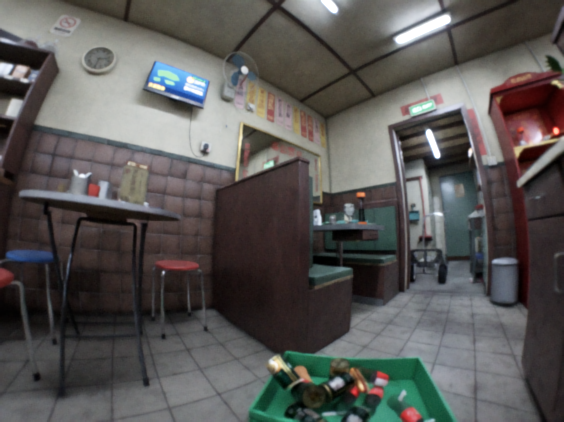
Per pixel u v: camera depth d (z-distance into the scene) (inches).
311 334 35.25
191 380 23.94
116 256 44.60
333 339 39.77
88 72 40.65
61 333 16.42
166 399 18.25
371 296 64.10
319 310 37.58
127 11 43.48
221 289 57.63
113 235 44.95
